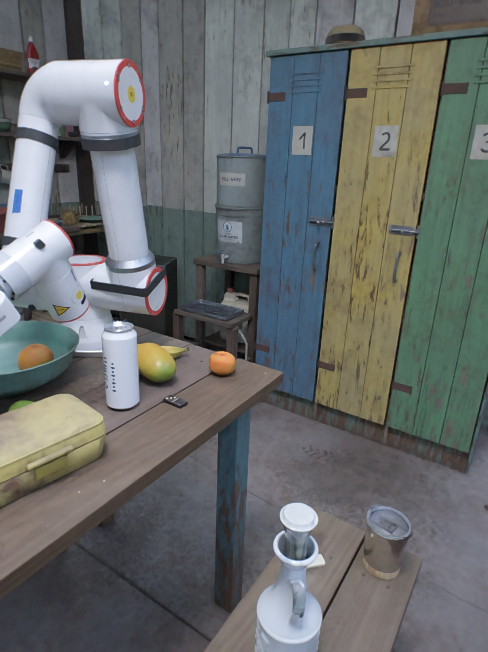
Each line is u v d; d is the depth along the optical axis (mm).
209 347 3093
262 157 2202
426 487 1816
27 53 2726
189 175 2761
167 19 2559
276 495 1741
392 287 1829
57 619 1246
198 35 2478
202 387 991
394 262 1799
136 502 1679
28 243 777
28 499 651
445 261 1706
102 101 830
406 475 1881
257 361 2314
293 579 604
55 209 3221
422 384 1866
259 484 1797
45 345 1091
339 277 1945
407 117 1636
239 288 2776
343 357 2036
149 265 1038
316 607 641
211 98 2536
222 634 780
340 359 2047
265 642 627
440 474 1896
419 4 1579
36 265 778
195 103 2602
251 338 2410
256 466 1903
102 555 1451
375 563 888
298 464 1925
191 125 2657
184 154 2740
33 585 1342
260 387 1000
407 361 1876
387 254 1806
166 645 1190
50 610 1270
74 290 868
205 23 2439
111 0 2739
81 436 699
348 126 1759
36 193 890
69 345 1053
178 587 1353
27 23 2788
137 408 899
